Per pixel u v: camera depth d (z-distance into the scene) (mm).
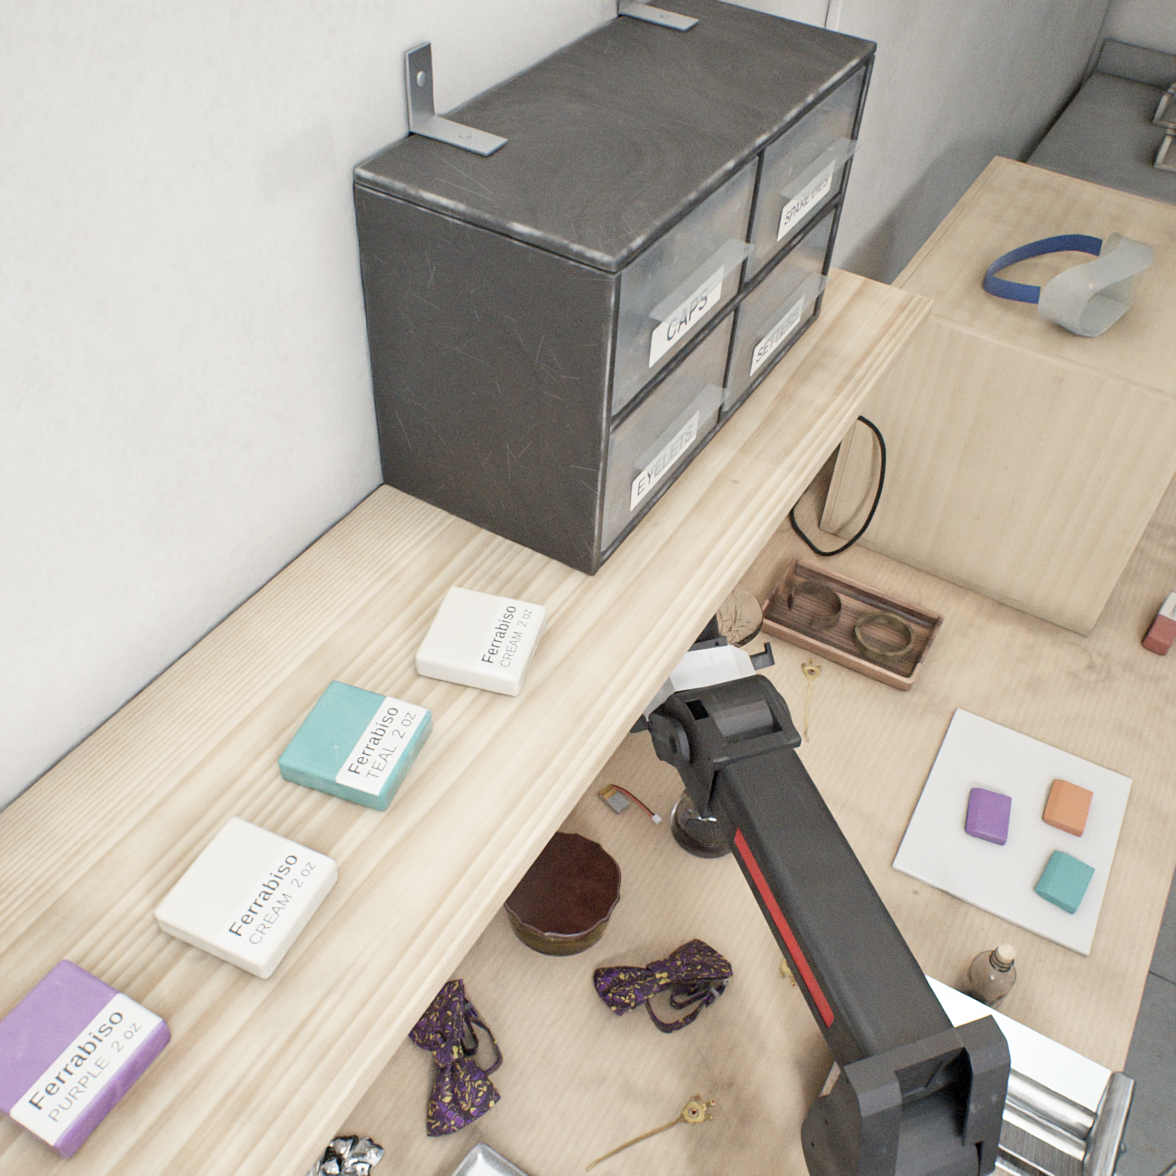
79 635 537
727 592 685
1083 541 1346
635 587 664
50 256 441
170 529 563
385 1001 483
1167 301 1333
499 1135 970
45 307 449
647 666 622
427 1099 986
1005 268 1362
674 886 1146
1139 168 2392
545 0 663
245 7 476
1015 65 1974
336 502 681
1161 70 2687
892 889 1160
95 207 450
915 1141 591
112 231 462
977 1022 574
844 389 816
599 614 647
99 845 525
